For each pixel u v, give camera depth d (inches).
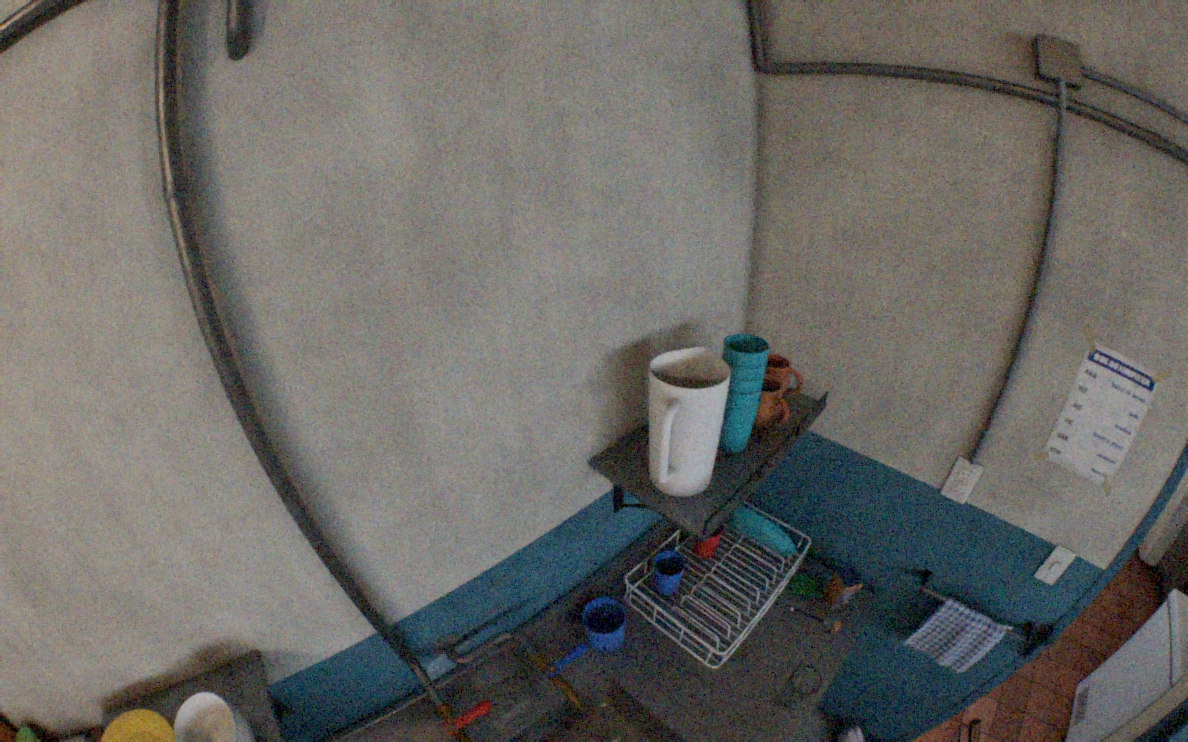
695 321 33.87
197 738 8.56
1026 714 29.30
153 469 10.81
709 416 23.06
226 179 10.41
